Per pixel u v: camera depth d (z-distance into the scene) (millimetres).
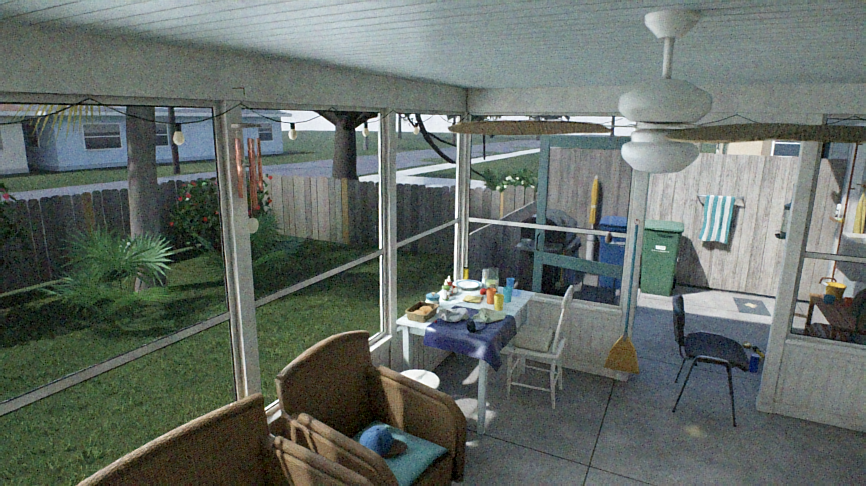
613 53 2043
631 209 3952
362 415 3040
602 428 3544
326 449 2414
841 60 2078
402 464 2595
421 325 3511
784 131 803
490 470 3112
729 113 3487
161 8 1257
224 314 2292
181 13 1319
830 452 3241
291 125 2439
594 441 3398
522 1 1190
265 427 2383
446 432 2793
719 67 2462
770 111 3369
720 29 1479
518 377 4220
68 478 2995
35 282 6801
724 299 6167
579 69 2676
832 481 2969
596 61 2318
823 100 3217
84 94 1640
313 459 2228
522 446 3347
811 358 3533
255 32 1614
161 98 1892
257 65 2255
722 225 6235
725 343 3828
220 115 2145
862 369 3393
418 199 8354
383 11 1306
